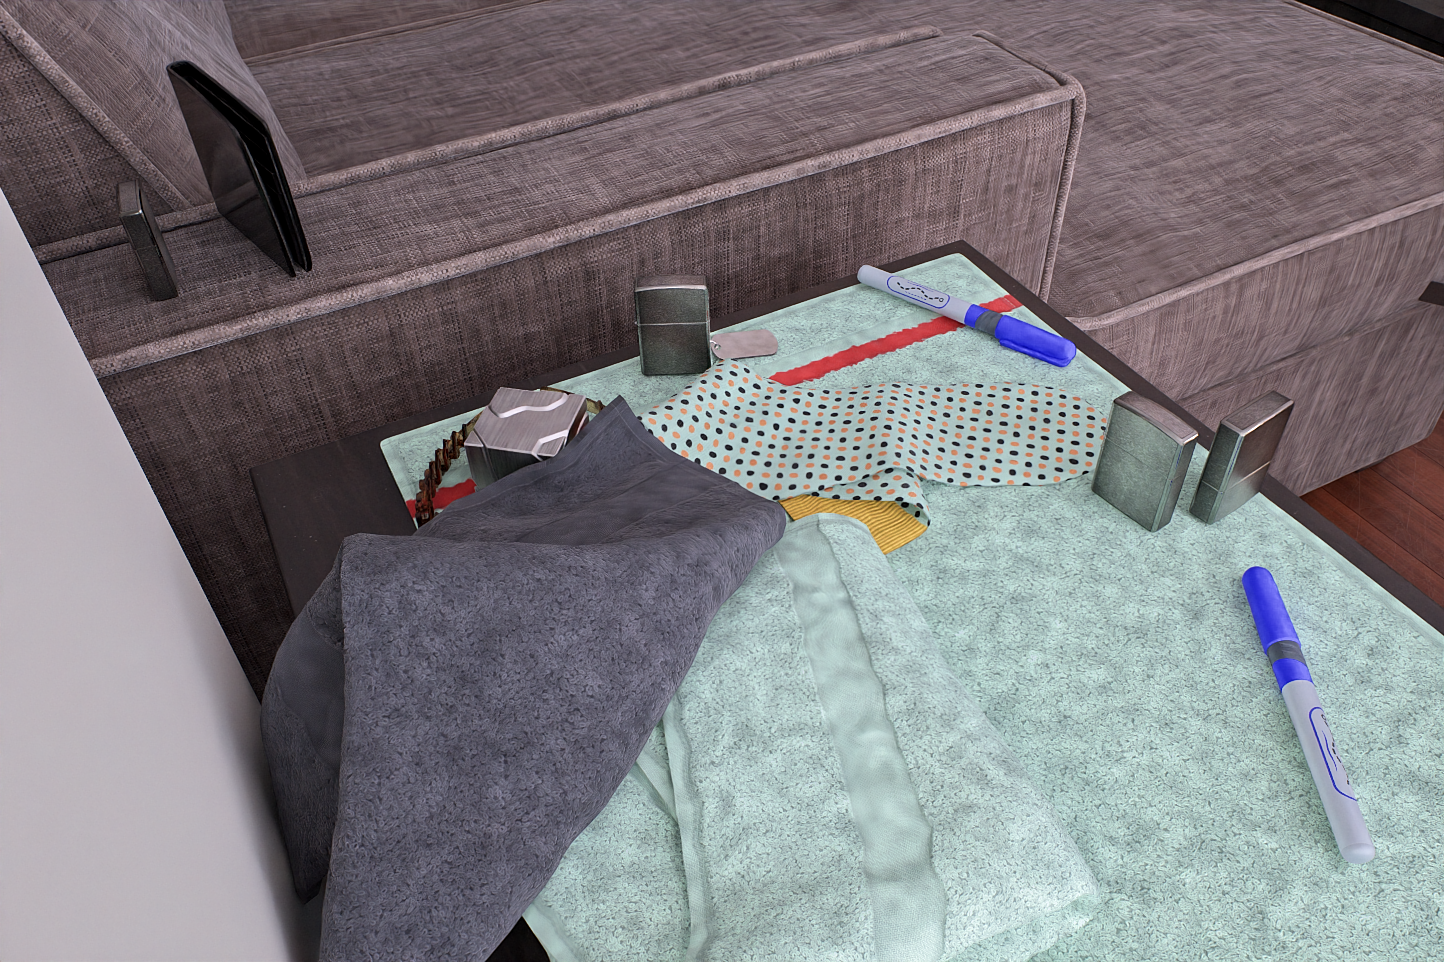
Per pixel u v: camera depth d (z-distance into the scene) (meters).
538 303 0.709
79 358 0.398
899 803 0.392
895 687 0.425
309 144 1.192
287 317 0.638
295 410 0.676
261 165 0.630
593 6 1.451
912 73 0.836
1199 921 0.394
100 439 0.380
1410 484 1.482
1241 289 1.040
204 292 0.651
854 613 0.457
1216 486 0.513
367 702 0.387
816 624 0.452
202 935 0.270
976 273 0.690
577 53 1.336
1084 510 0.540
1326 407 1.291
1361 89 1.207
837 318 0.661
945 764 0.399
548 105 1.235
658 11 1.414
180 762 0.317
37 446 0.286
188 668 0.387
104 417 0.405
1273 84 1.224
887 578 0.483
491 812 0.378
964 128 0.782
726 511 0.487
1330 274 1.090
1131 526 0.531
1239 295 1.042
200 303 0.644
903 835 0.382
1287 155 1.128
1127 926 0.393
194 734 0.353
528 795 0.383
